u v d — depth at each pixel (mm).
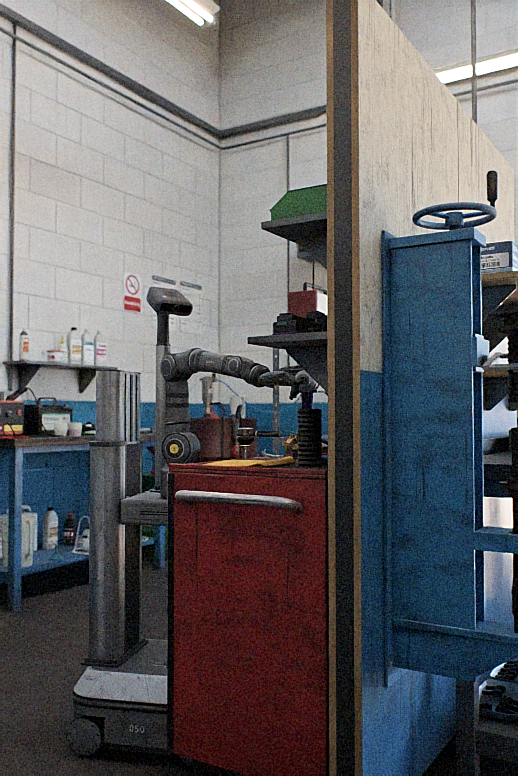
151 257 5786
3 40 4603
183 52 6194
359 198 1612
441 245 1672
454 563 1635
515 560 1589
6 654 3136
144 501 2287
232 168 6541
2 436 4048
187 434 2352
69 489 5002
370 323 1651
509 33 5297
